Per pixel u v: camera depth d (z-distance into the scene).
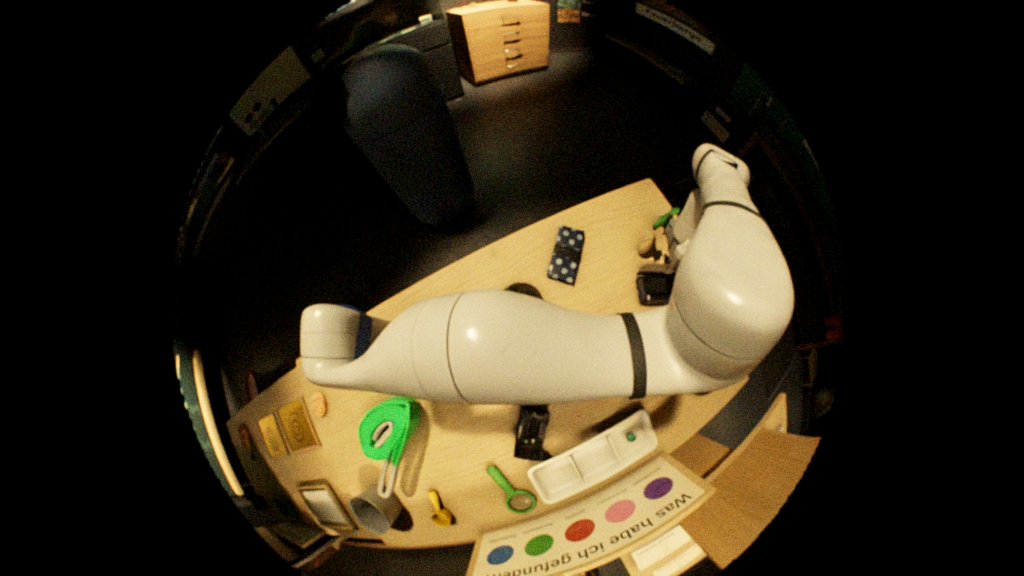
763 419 0.312
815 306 0.735
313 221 1.539
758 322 0.073
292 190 1.425
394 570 0.335
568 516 0.399
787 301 0.065
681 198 1.339
